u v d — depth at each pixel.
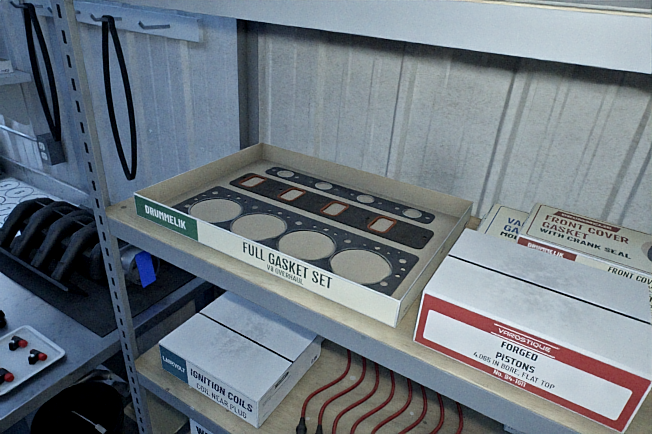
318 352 1.142
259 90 1.184
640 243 0.738
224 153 1.343
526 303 0.563
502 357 0.555
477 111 0.913
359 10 0.455
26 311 1.296
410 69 0.936
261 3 0.511
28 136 1.862
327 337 0.672
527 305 0.560
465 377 0.570
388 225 0.903
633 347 0.505
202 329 1.095
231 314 1.150
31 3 1.433
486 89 0.889
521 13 0.383
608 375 0.492
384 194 1.030
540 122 0.861
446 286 0.584
